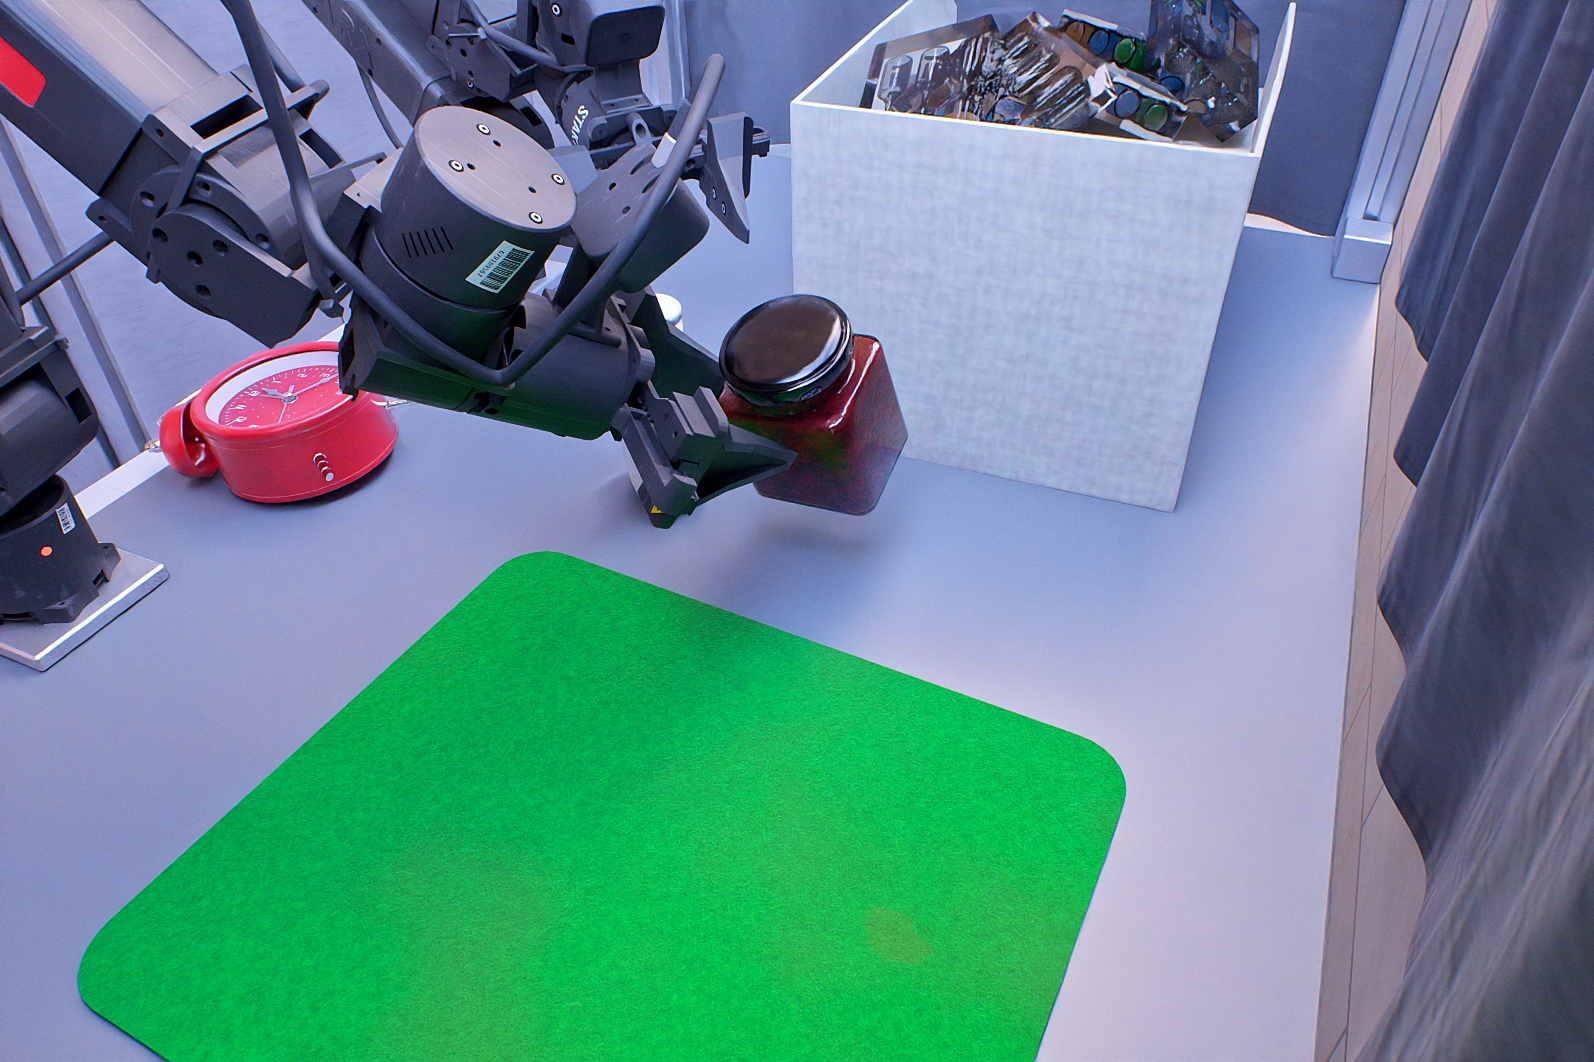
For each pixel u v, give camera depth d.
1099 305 0.599
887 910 0.452
